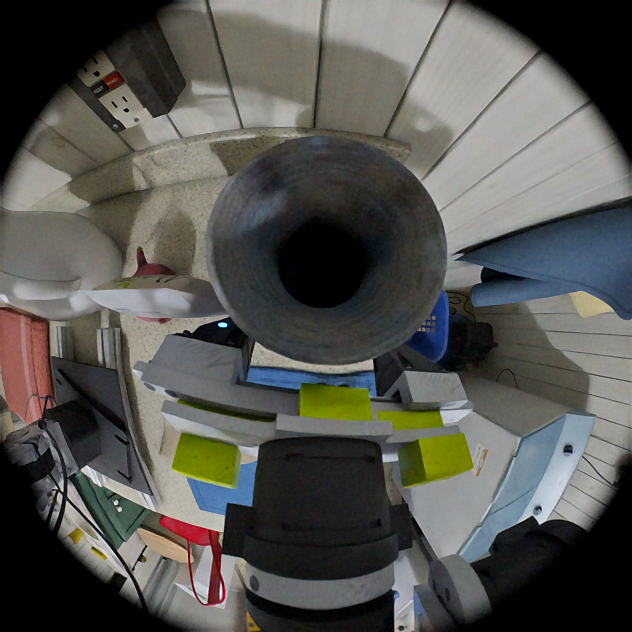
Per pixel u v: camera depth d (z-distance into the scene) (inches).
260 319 2.96
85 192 7.32
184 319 9.81
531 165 5.88
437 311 40.27
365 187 3.50
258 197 3.21
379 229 3.97
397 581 21.13
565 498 11.26
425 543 25.43
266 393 3.37
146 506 8.13
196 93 4.52
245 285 3.15
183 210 9.78
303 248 9.43
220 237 2.80
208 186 9.89
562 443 14.88
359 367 10.45
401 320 3.06
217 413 2.91
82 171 5.99
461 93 3.99
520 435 15.31
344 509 1.97
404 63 3.50
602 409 11.53
